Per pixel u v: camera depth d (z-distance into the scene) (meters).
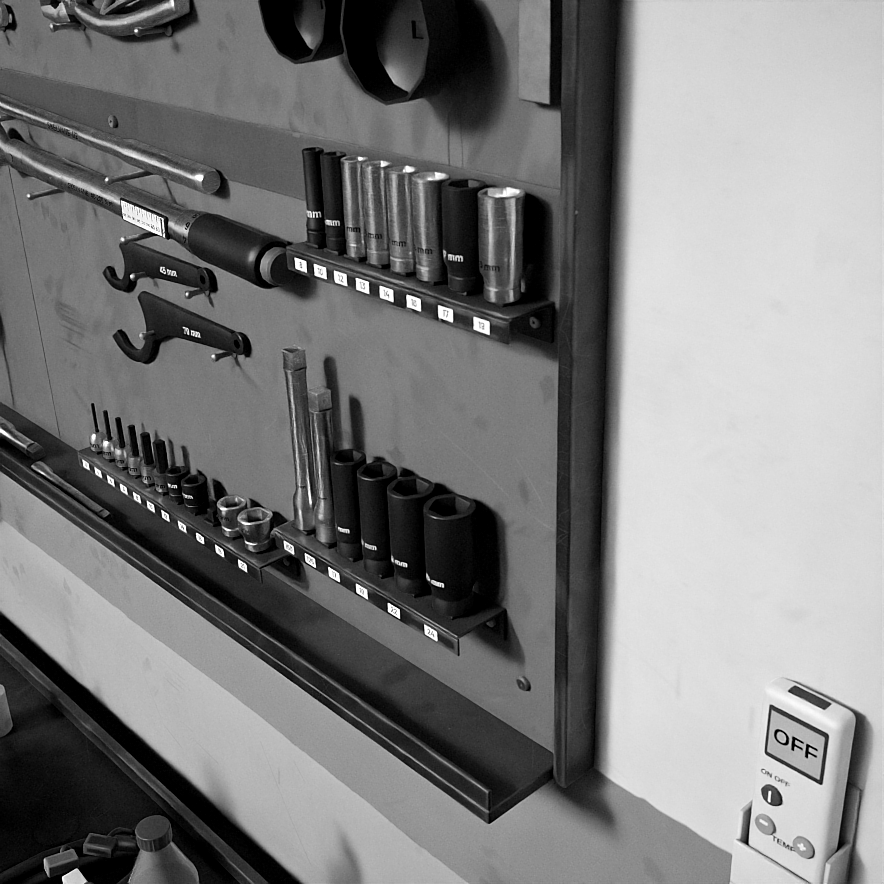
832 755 0.672
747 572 0.706
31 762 1.504
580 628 0.802
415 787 1.073
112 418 1.246
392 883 1.164
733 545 0.707
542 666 0.843
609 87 0.658
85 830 1.395
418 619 0.853
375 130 0.791
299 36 0.777
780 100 0.593
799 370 0.635
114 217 1.100
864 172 0.573
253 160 0.903
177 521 1.115
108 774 1.479
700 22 0.612
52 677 1.742
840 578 0.658
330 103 0.817
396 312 0.837
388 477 0.859
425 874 1.110
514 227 0.689
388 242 0.780
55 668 1.719
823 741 0.671
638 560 0.770
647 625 0.783
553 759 0.850
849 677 0.676
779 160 0.604
